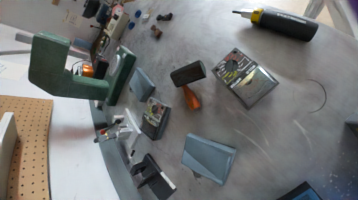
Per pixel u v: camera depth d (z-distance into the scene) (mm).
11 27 471
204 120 218
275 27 139
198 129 223
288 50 140
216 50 218
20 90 287
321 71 109
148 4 424
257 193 140
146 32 386
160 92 298
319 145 101
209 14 236
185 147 205
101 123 480
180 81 217
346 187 64
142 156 317
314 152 104
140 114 341
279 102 145
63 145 291
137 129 331
